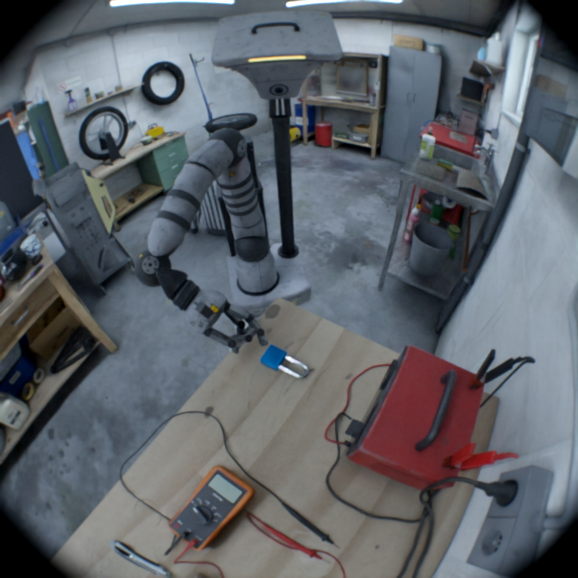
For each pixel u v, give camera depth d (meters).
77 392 1.321
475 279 1.169
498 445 0.346
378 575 0.238
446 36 2.008
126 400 1.328
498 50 0.946
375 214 2.516
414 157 1.362
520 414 0.330
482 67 1.329
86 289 1.987
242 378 0.532
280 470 0.401
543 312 0.394
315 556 0.273
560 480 0.144
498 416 0.411
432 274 1.656
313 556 0.271
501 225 0.929
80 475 0.937
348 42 2.833
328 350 0.571
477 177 1.140
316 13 0.447
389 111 3.067
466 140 1.829
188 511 0.312
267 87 0.570
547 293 0.398
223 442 0.438
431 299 1.777
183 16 1.979
